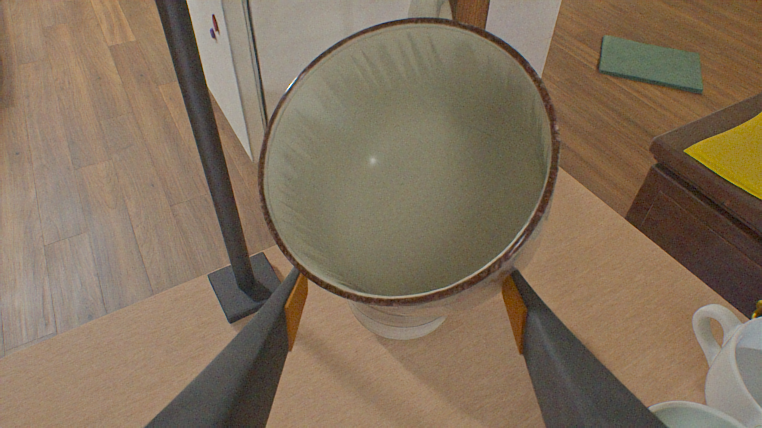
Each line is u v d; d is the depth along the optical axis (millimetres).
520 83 194
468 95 240
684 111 2238
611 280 545
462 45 204
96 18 2710
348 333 494
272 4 1442
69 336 485
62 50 2477
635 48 2573
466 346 487
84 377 457
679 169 689
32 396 444
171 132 2056
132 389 451
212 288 526
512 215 242
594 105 2253
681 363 480
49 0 2847
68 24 2659
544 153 198
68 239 1662
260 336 147
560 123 2155
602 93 2320
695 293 535
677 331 503
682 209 704
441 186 256
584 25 2774
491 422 438
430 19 198
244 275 497
